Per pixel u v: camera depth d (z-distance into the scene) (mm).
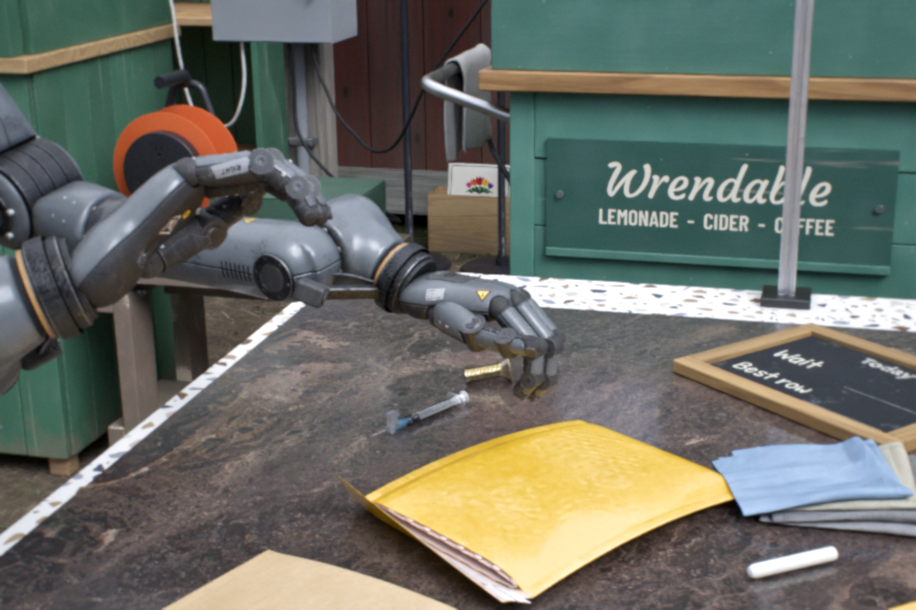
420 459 1253
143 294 2786
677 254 2438
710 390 1410
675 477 1163
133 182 2832
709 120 2363
